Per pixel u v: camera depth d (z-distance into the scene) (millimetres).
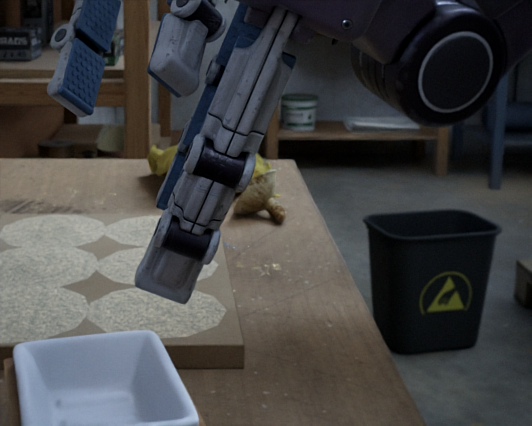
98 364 527
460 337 2672
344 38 322
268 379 586
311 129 5050
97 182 1113
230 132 345
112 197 1042
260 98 340
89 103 462
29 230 848
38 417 452
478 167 5102
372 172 4979
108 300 673
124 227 859
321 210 4211
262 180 945
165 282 388
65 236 830
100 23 479
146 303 666
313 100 4997
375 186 4666
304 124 5014
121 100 1592
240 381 583
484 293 2663
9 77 1633
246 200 943
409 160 5283
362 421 532
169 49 410
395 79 677
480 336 2787
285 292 741
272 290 745
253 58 334
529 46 705
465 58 678
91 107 463
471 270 2622
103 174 1156
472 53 679
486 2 340
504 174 4933
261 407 549
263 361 612
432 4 664
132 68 1581
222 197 363
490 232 2595
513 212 4179
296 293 739
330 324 675
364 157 5365
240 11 405
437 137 4856
